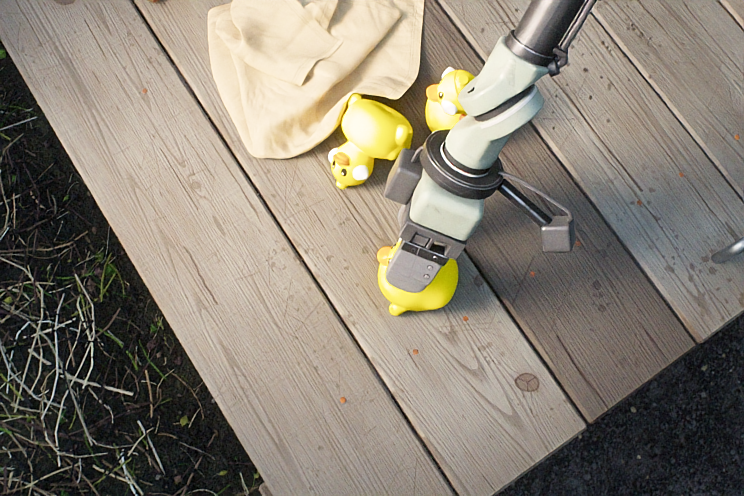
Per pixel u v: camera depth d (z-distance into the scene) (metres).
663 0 0.855
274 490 0.685
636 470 1.654
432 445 0.704
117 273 1.040
